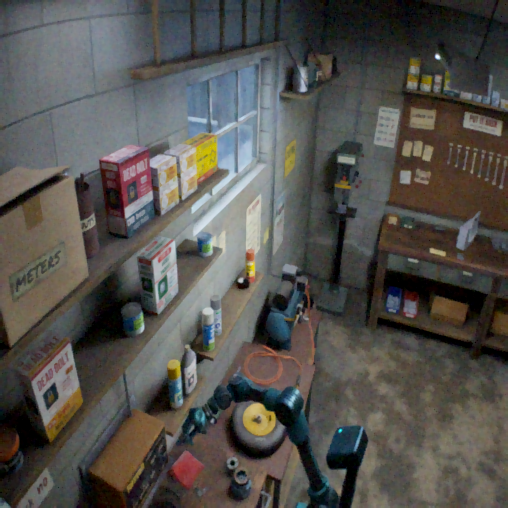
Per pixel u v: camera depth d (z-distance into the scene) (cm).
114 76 133.1
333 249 495.1
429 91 372.2
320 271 513.8
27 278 82.8
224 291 260.3
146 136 155.4
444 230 420.2
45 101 107.6
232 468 205.6
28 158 105.5
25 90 99.9
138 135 150.6
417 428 334.1
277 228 361.7
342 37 406.1
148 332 140.9
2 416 106.4
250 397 175.5
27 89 100.5
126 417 169.2
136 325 138.2
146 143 156.1
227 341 281.1
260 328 353.4
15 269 79.3
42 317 88.8
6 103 94.6
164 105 163.6
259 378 286.5
